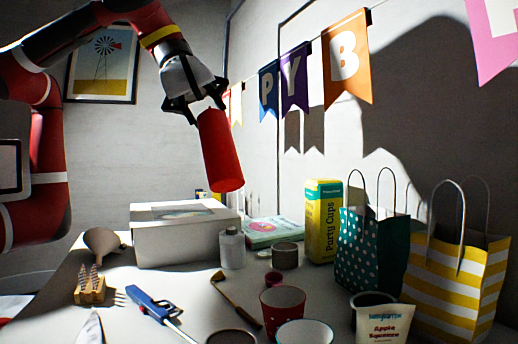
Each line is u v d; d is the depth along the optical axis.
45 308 0.355
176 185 1.773
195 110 1.858
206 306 0.450
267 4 1.319
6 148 0.505
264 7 1.353
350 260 0.522
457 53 0.480
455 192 0.483
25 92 0.493
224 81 0.532
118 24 1.572
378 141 0.668
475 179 0.449
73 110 1.449
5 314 0.535
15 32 1.238
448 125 0.502
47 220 0.515
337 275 0.562
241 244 0.645
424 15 0.541
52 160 0.570
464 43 0.465
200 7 1.879
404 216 0.492
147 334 0.335
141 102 1.676
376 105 0.675
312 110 0.934
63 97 1.398
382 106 0.657
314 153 0.919
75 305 0.373
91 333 0.309
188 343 0.330
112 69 1.570
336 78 0.400
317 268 0.645
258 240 0.768
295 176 1.029
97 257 0.556
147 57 1.696
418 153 0.564
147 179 1.679
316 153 0.908
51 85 0.575
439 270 0.341
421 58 0.555
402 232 0.490
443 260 0.339
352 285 0.511
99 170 1.525
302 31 1.003
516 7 0.178
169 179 1.752
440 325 0.316
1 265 1.169
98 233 0.599
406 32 0.587
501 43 0.196
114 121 1.586
